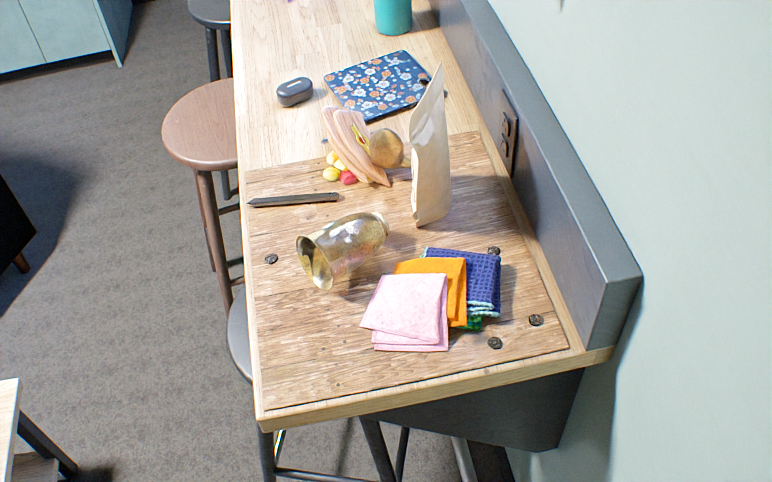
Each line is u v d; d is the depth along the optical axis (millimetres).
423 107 829
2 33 2778
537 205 900
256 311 880
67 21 2810
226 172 2334
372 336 842
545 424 1070
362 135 1024
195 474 1747
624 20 645
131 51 3118
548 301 861
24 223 2128
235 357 1166
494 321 847
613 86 701
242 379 1932
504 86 946
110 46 2946
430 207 935
